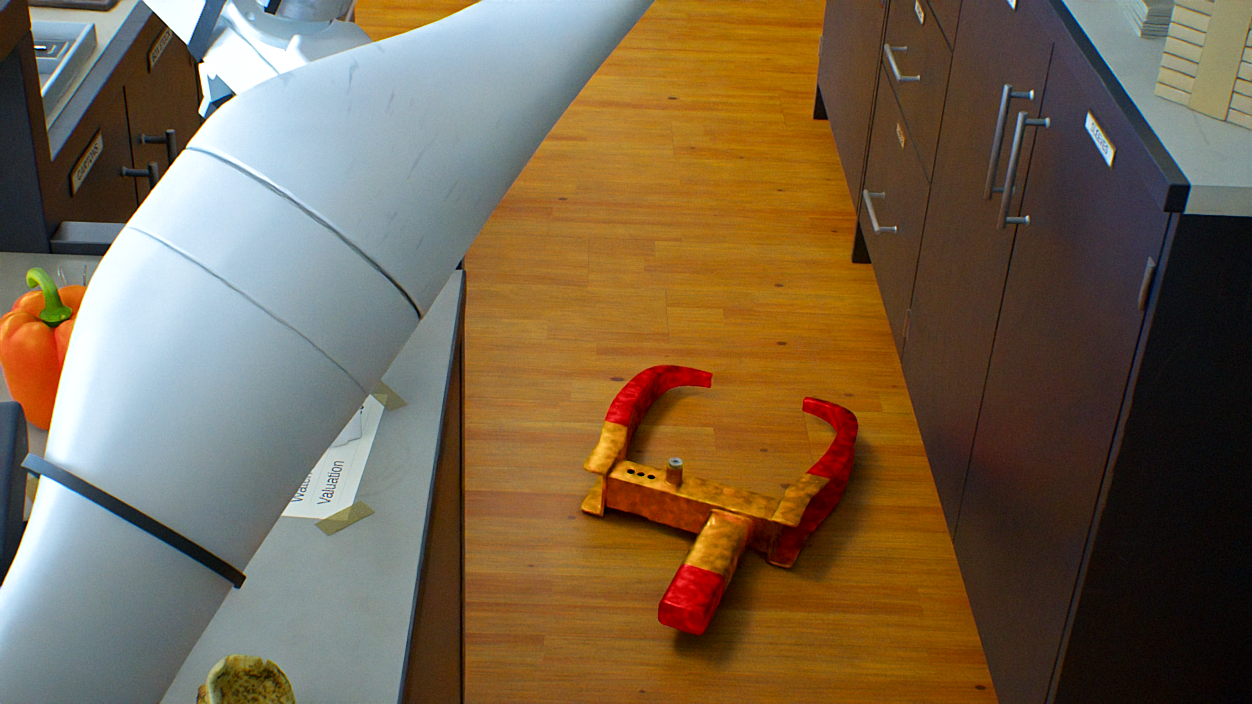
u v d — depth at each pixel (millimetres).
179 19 977
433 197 482
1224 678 1766
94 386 452
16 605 434
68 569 438
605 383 2754
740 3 4380
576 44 511
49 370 1072
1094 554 1675
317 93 480
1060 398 1796
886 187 2832
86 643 442
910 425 2687
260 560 1013
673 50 4066
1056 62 1857
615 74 3916
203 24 957
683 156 3538
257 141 470
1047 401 1843
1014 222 1945
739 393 2746
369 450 1116
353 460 1106
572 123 3660
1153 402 1574
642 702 2112
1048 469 1830
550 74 505
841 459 2468
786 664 2185
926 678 2174
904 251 2660
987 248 2133
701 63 4001
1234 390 1567
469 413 2659
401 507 1065
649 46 4082
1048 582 1815
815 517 2452
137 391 449
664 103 3780
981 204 2173
